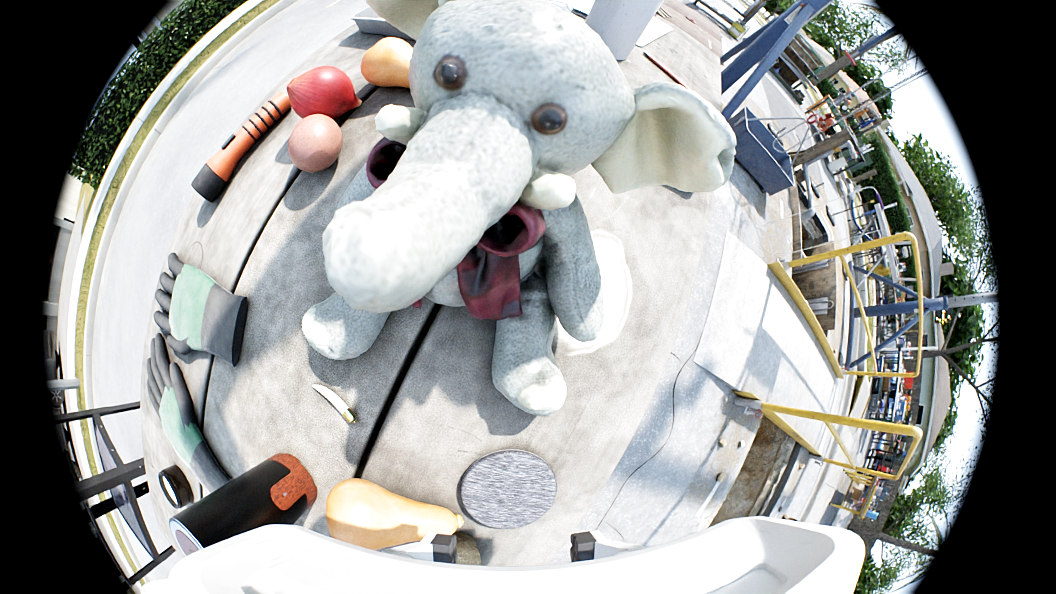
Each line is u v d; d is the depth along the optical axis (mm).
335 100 174
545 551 222
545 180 88
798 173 1557
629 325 250
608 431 241
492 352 227
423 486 209
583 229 161
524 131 72
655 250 261
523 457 215
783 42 361
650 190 267
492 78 57
